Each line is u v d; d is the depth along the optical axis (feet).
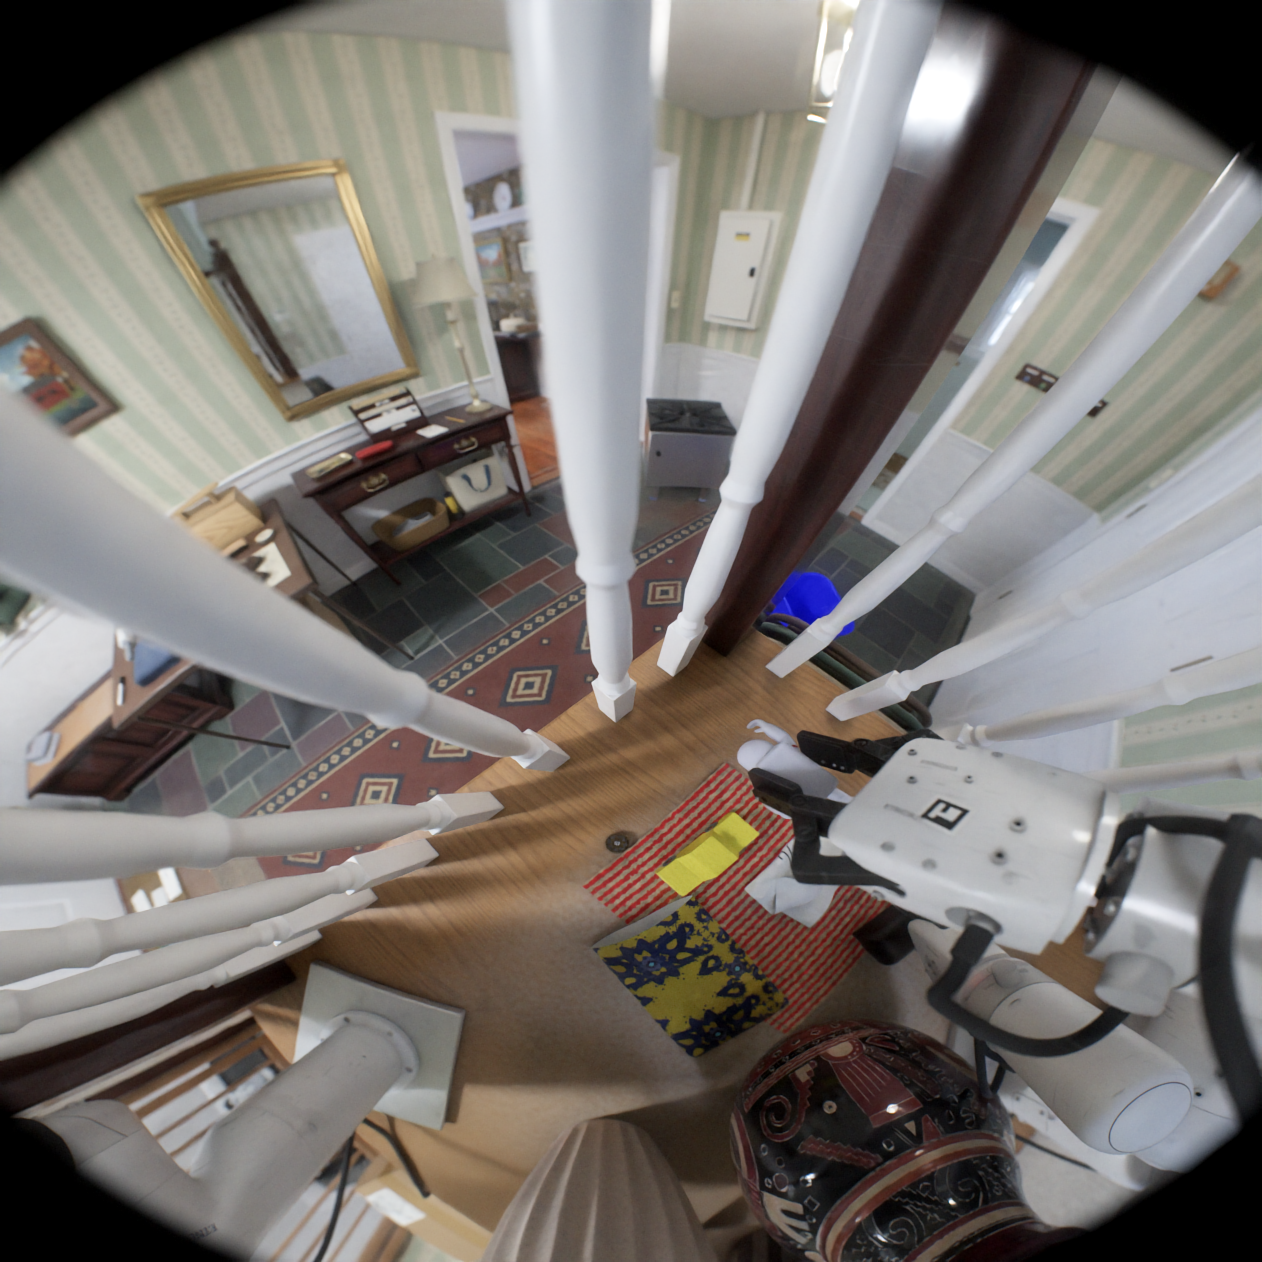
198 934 0.288
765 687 1.521
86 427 1.468
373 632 3.911
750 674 1.554
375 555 4.812
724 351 5.711
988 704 3.384
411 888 1.021
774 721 1.436
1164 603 1.737
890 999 0.792
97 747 2.553
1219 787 0.745
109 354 1.215
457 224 2.233
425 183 1.646
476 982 0.850
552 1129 0.522
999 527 4.815
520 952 0.927
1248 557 1.035
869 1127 0.277
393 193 1.599
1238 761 0.304
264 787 3.651
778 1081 0.488
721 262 3.915
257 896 0.424
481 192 4.440
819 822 0.554
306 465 3.682
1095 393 0.264
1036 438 0.372
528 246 5.513
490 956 0.910
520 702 4.550
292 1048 0.574
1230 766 0.319
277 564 2.851
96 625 2.593
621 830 1.193
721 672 1.556
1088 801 0.263
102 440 1.666
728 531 0.685
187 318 1.497
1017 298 3.649
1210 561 1.384
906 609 5.661
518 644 5.019
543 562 5.922
